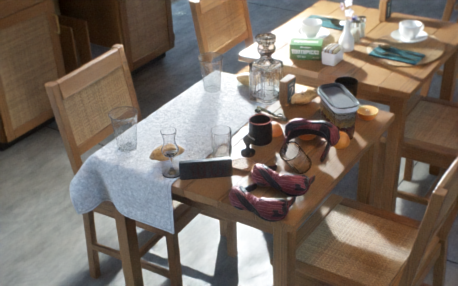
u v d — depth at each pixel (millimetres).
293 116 2489
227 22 3394
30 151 3855
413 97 3223
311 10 3354
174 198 2251
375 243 2365
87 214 2757
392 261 2285
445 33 3059
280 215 1957
